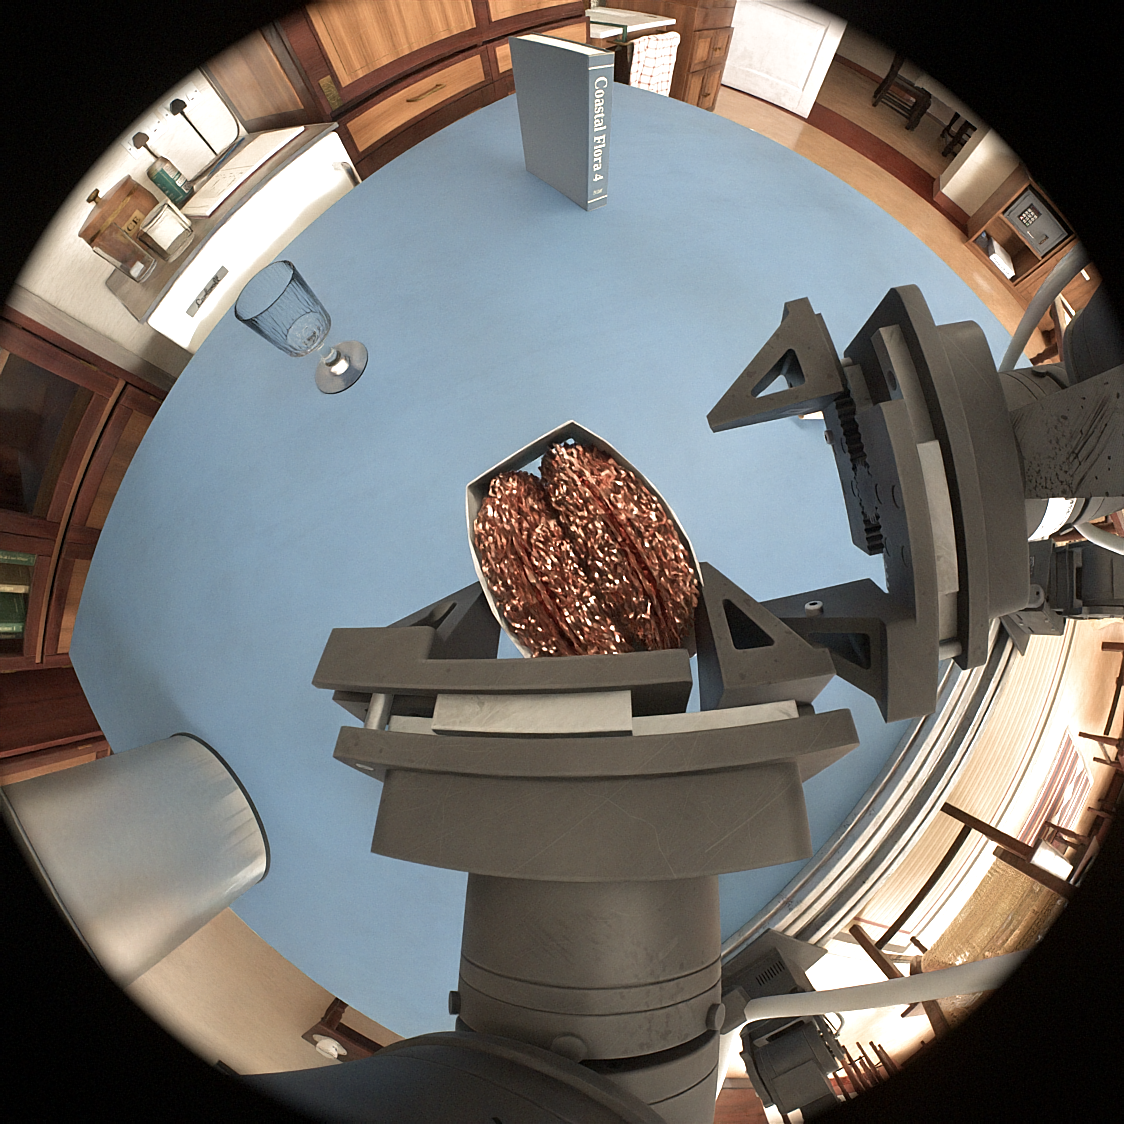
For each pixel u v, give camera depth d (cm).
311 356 41.1
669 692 7.3
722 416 11.3
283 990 76.9
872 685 9.1
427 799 6.4
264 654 38.1
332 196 49.9
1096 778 82.4
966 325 5.7
